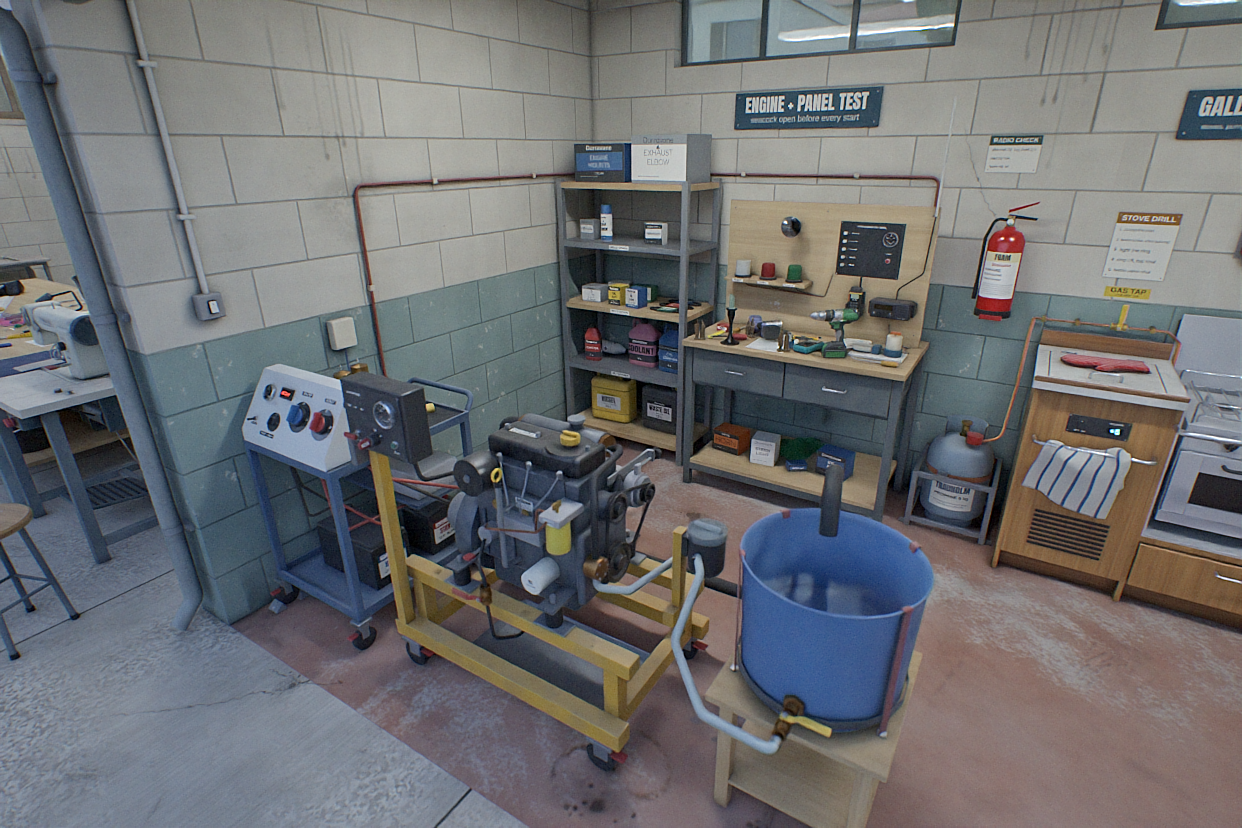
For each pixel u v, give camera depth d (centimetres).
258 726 211.0
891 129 304.5
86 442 367.3
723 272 373.8
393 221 283.2
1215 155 248.9
